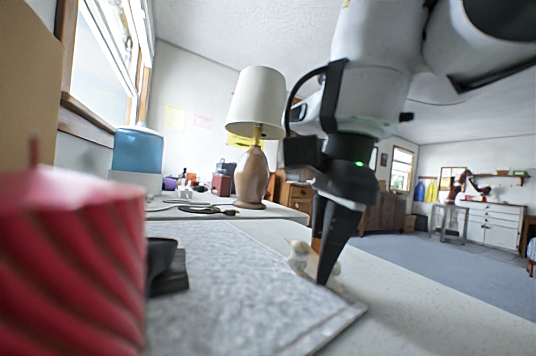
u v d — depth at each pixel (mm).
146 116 1937
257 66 645
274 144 2756
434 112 2984
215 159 2344
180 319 138
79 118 554
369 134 185
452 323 172
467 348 145
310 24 1597
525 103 2443
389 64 158
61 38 434
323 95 180
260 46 1927
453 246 3329
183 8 1576
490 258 2832
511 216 3282
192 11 1596
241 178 677
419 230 4469
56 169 493
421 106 2832
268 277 211
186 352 113
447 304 203
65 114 482
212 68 2261
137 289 75
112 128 759
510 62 130
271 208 754
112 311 61
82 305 53
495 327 173
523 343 157
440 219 4431
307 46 1855
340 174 164
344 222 170
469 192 4048
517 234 3212
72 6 460
